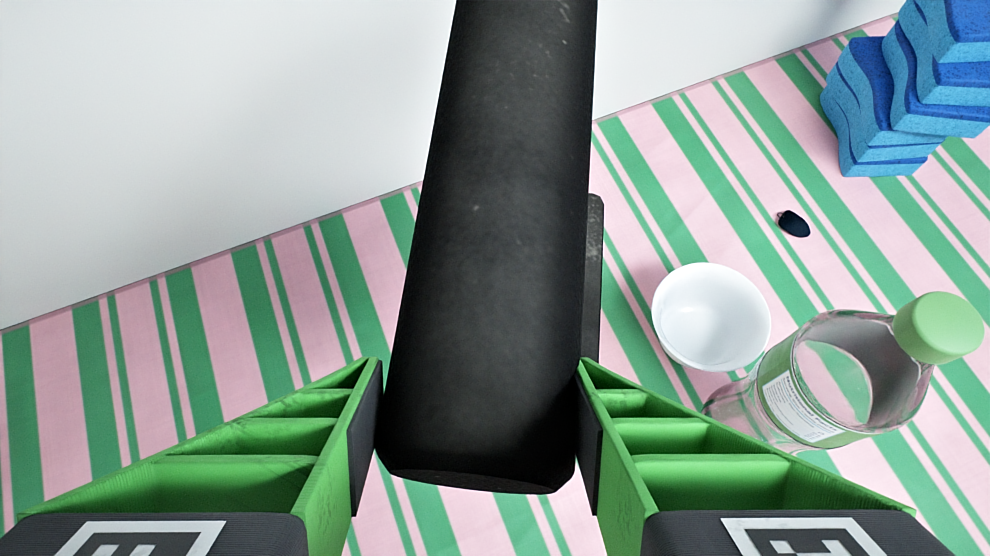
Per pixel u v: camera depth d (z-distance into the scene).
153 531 0.076
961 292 0.510
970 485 0.448
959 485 0.448
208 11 0.347
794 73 0.612
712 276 0.468
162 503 0.095
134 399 0.496
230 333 0.517
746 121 0.590
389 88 0.454
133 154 0.415
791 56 0.621
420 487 0.460
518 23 0.160
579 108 0.159
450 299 0.129
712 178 0.564
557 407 0.126
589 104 0.166
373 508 0.455
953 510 0.441
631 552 0.088
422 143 0.526
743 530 0.078
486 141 0.145
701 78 0.606
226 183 0.475
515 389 0.121
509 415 0.119
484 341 0.124
